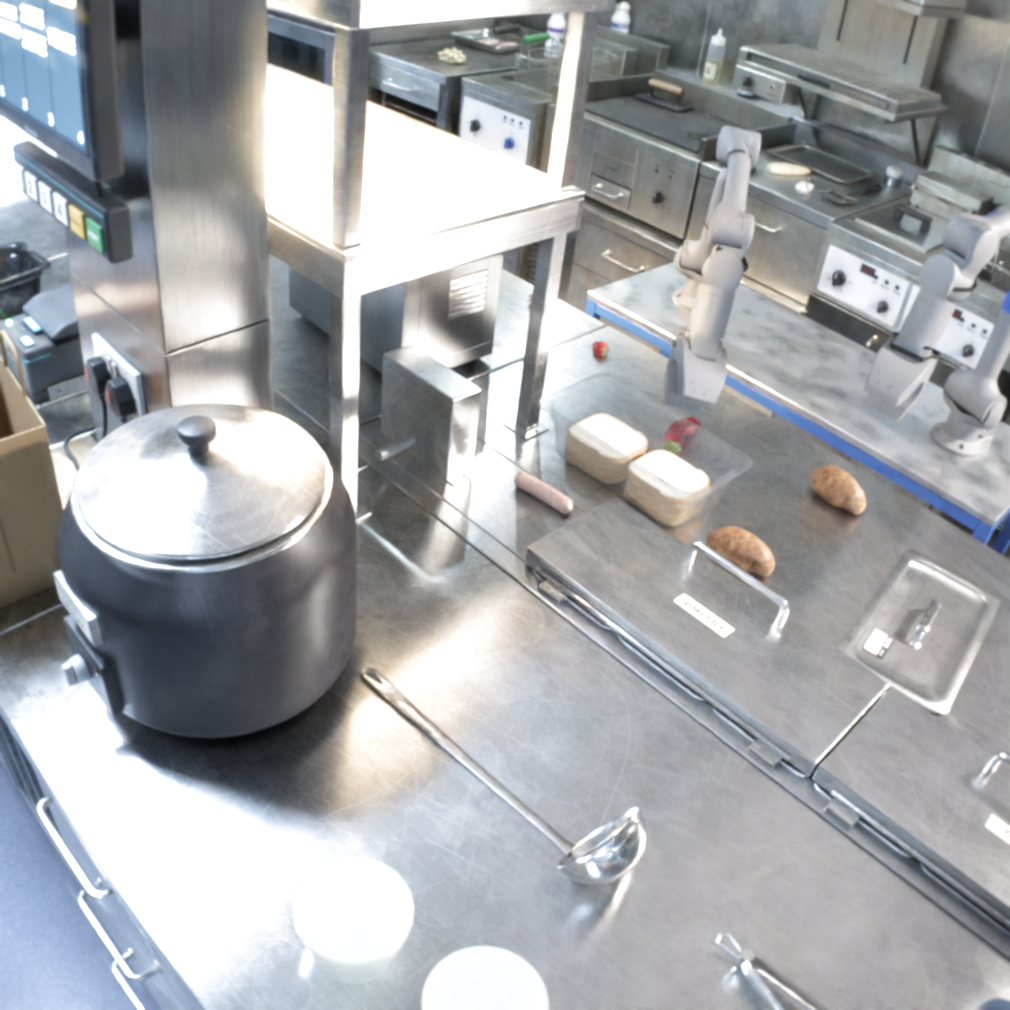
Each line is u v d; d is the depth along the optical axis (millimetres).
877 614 1368
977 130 2970
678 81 3521
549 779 1096
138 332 1207
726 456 1652
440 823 1036
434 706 1164
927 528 1552
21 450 1105
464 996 881
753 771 1131
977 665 1306
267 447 1012
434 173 1381
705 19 3558
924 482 1642
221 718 1011
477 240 1282
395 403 1536
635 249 3301
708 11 3533
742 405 1792
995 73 2832
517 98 3346
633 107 3420
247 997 854
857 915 982
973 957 942
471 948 923
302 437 1064
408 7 997
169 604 912
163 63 953
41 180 1112
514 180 1389
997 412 1639
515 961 916
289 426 1077
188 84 988
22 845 1870
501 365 1812
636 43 3660
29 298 1787
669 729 1171
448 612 1292
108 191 1106
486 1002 879
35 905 1769
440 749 1115
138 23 911
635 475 1487
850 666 1236
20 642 1162
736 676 1204
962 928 972
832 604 1380
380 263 1181
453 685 1193
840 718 1163
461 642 1251
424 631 1260
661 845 1039
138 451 980
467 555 1385
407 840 1014
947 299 1447
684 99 3537
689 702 1208
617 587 1313
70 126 931
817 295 2808
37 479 1142
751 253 2963
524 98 3333
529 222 1337
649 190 3151
